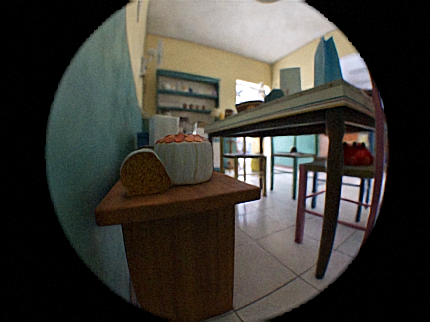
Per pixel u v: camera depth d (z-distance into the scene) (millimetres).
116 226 415
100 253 249
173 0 1871
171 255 340
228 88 3332
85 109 229
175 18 2261
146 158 287
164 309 332
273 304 435
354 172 556
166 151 359
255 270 615
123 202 248
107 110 373
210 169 412
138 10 797
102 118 331
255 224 1028
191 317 365
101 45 273
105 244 291
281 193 1694
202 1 1935
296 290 483
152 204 250
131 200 259
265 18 2263
